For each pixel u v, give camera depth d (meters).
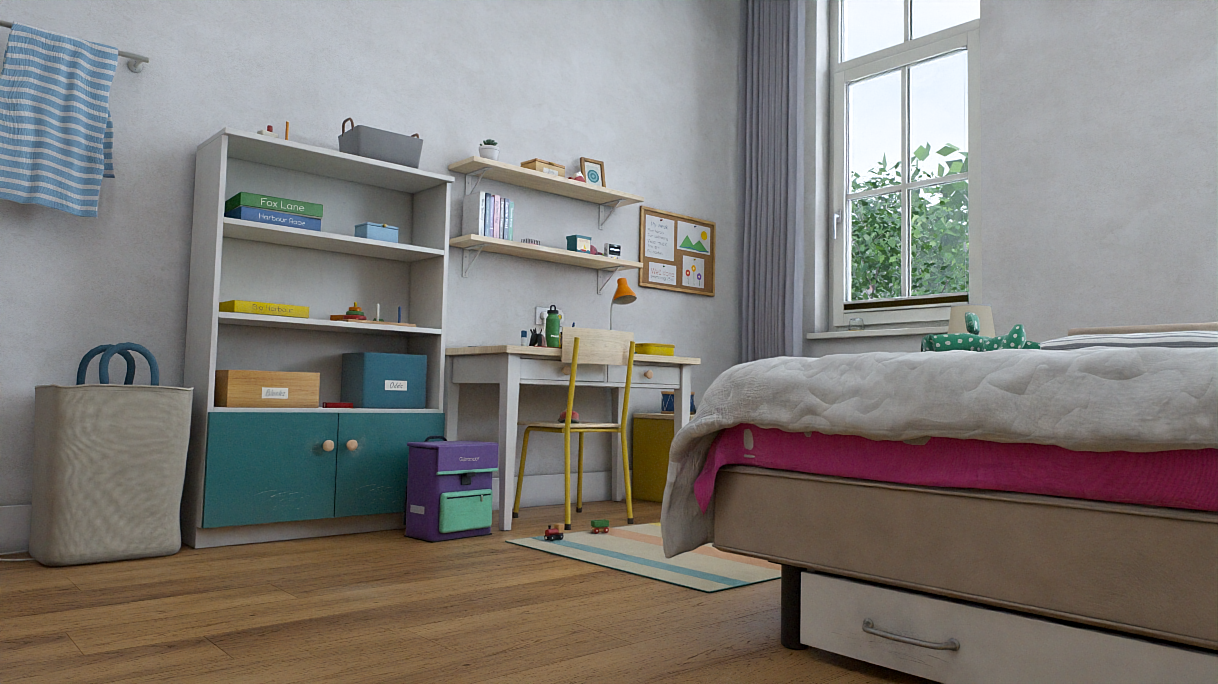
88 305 2.640
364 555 2.555
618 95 4.202
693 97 4.577
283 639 1.679
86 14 2.665
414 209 3.364
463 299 3.557
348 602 1.984
